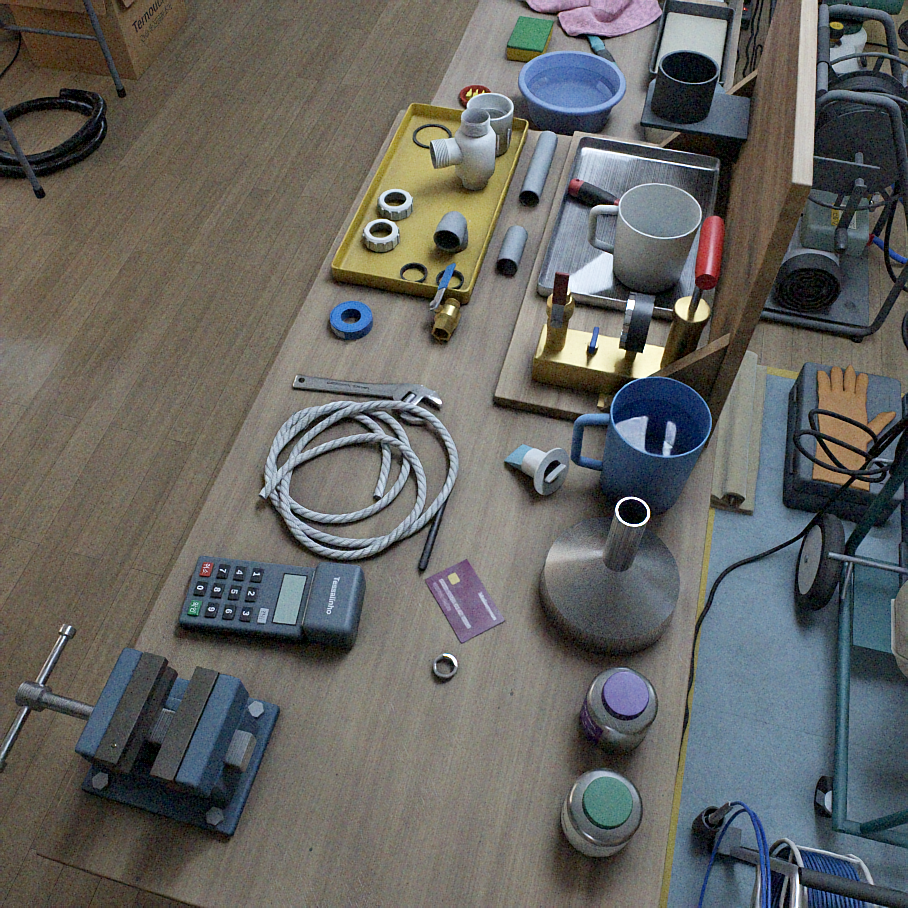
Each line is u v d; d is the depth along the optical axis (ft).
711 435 3.427
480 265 4.035
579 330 3.783
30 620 5.902
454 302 3.847
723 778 5.291
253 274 7.760
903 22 10.068
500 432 3.552
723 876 4.978
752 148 3.576
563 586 2.982
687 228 3.835
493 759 2.818
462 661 3.007
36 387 7.051
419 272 4.057
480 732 2.868
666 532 3.286
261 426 3.576
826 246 6.956
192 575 3.197
